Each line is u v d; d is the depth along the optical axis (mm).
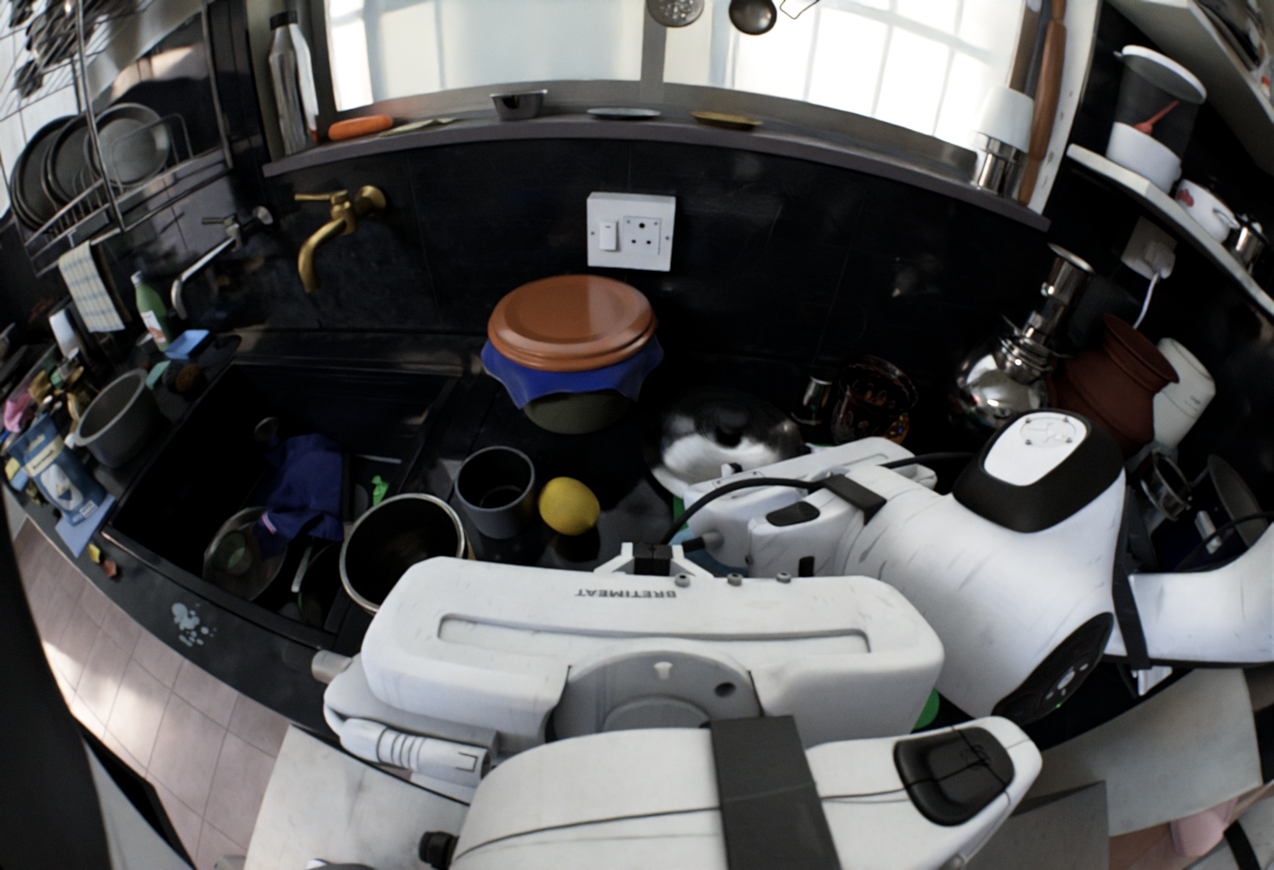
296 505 679
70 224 291
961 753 61
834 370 667
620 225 521
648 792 53
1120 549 140
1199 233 239
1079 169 373
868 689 98
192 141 410
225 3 263
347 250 584
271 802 298
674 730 66
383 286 631
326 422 722
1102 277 471
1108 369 431
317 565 532
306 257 413
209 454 576
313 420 722
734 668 107
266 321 686
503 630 130
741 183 497
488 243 578
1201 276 385
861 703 99
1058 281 367
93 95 258
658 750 61
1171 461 346
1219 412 389
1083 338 558
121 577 301
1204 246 247
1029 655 114
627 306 498
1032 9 288
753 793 50
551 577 161
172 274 595
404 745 87
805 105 490
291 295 644
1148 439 389
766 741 60
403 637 114
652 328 484
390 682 99
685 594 155
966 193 444
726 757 57
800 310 616
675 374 635
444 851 61
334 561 561
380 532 267
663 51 459
